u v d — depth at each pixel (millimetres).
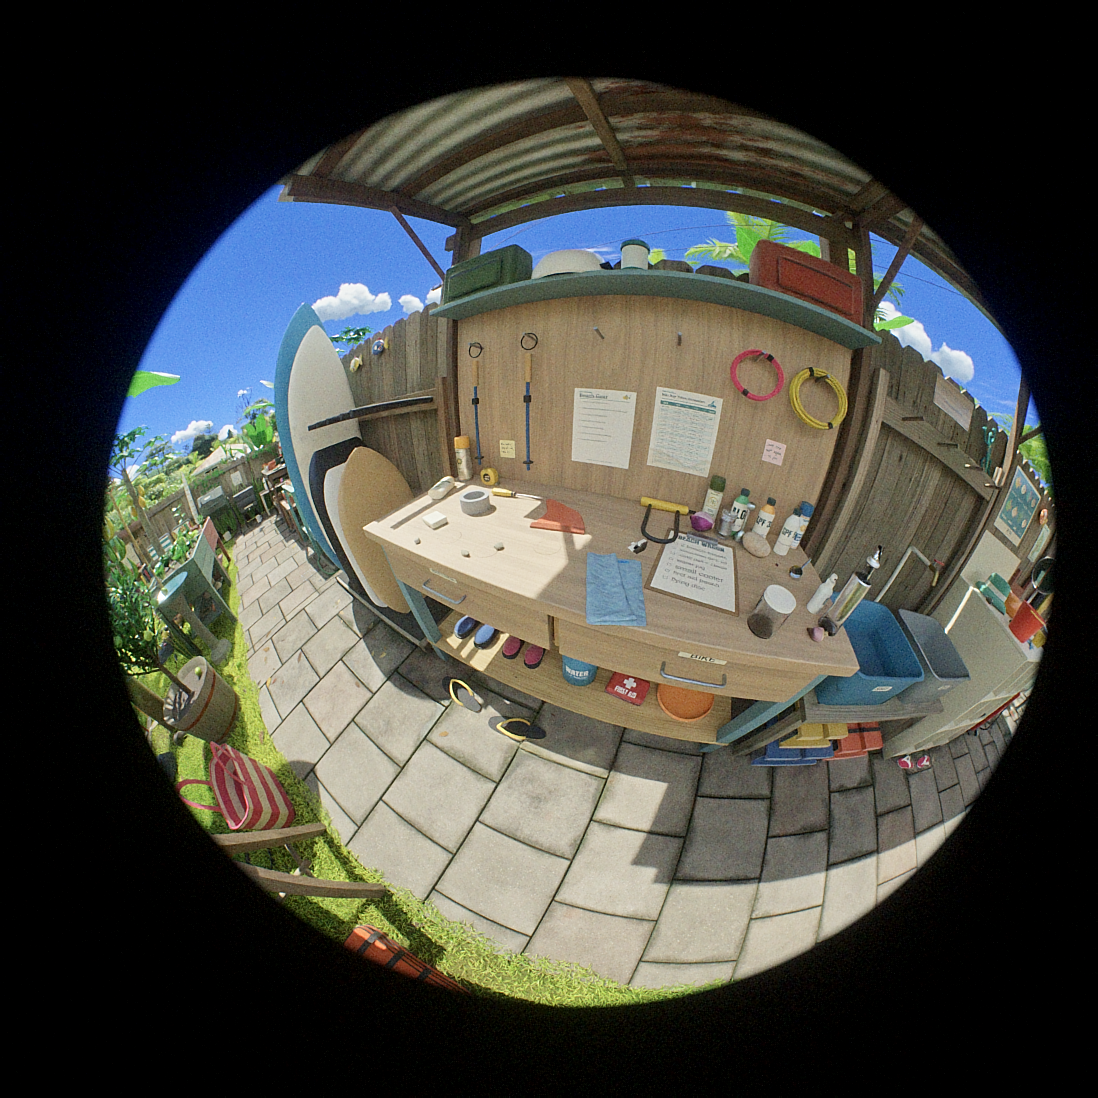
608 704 909
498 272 496
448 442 1058
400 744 737
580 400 815
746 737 836
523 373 822
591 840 508
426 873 267
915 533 493
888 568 625
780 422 607
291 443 860
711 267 427
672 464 824
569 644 593
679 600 518
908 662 354
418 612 954
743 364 564
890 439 432
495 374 854
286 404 734
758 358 512
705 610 492
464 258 577
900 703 351
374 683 961
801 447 612
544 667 1050
